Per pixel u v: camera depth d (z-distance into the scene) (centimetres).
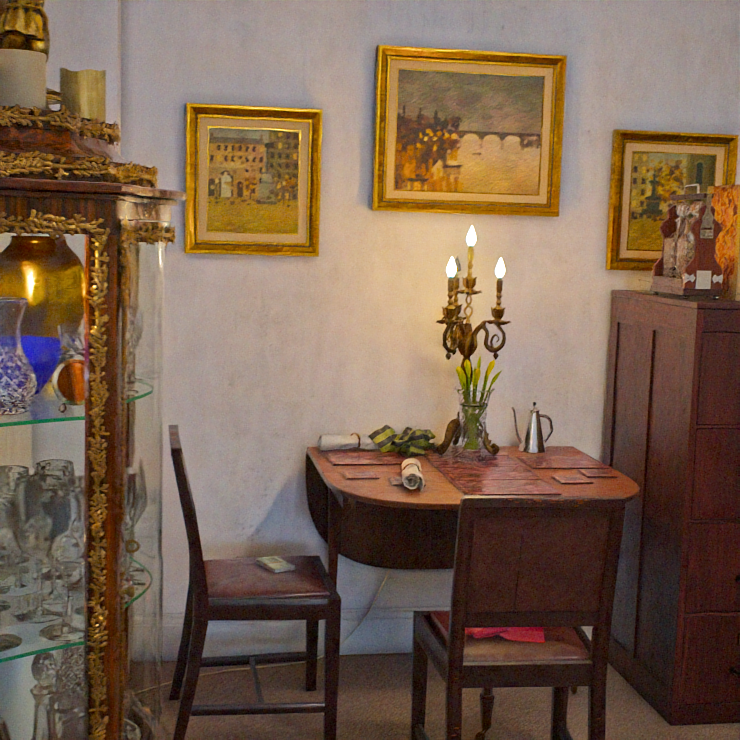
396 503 321.3
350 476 348.8
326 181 392.4
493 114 397.4
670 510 363.4
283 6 383.0
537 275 408.8
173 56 379.1
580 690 386.1
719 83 411.4
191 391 393.4
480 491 334.2
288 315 395.8
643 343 385.3
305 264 394.7
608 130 406.7
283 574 347.4
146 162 381.8
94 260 168.1
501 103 397.4
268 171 387.1
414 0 389.9
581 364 415.6
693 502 352.3
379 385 404.1
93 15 349.3
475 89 395.3
